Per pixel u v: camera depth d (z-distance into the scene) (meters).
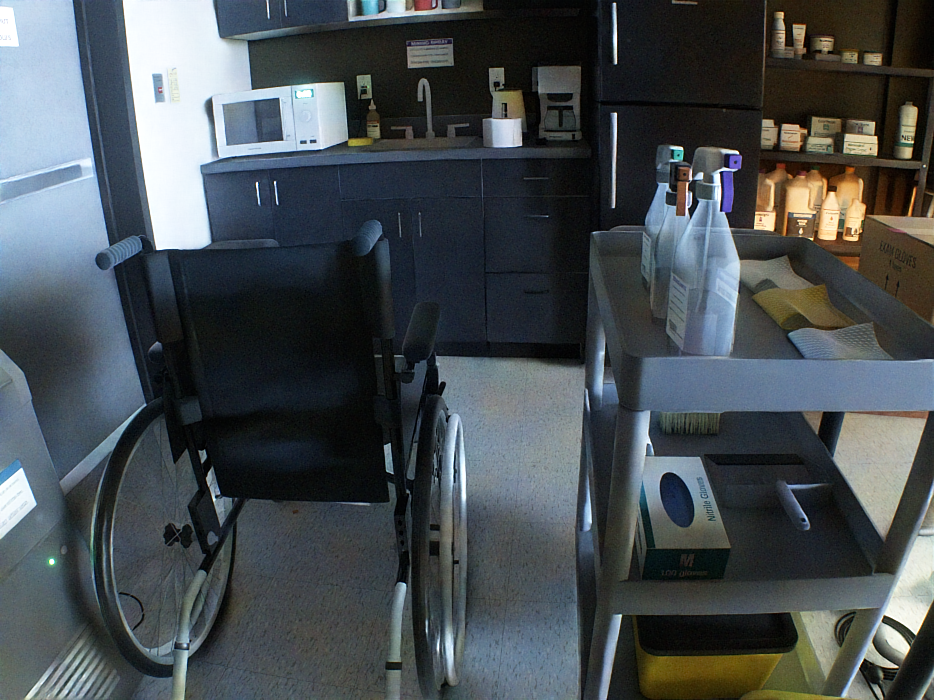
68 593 0.993
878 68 2.101
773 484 0.983
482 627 1.383
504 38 2.716
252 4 2.499
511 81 2.790
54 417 1.914
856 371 0.648
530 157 2.318
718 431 1.228
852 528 0.918
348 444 1.187
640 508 0.934
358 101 2.926
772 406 0.681
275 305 1.081
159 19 2.129
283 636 1.366
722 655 0.920
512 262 2.516
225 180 2.551
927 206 2.539
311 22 2.504
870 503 1.649
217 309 1.092
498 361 2.730
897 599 1.300
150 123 2.157
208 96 2.561
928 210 2.436
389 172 2.444
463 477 1.440
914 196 2.569
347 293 1.068
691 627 0.971
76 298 2.026
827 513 0.964
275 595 1.492
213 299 1.085
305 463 1.210
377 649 1.331
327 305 1.077
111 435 2.233
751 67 1.992
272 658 1.303
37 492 0.937
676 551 0.846
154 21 2.100
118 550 1.635
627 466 0.741
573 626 1.367
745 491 0.994
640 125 2.141
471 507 1.808
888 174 2.651
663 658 0.954
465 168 2.395
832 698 0.509
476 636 1.358
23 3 1.632
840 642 1.208
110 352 2.230
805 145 2.369
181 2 2.261
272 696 1.204
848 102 2.560
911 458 1.828
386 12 2.731
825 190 2.619
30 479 0.922
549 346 2.715
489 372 2.634
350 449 1.192
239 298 1.081
